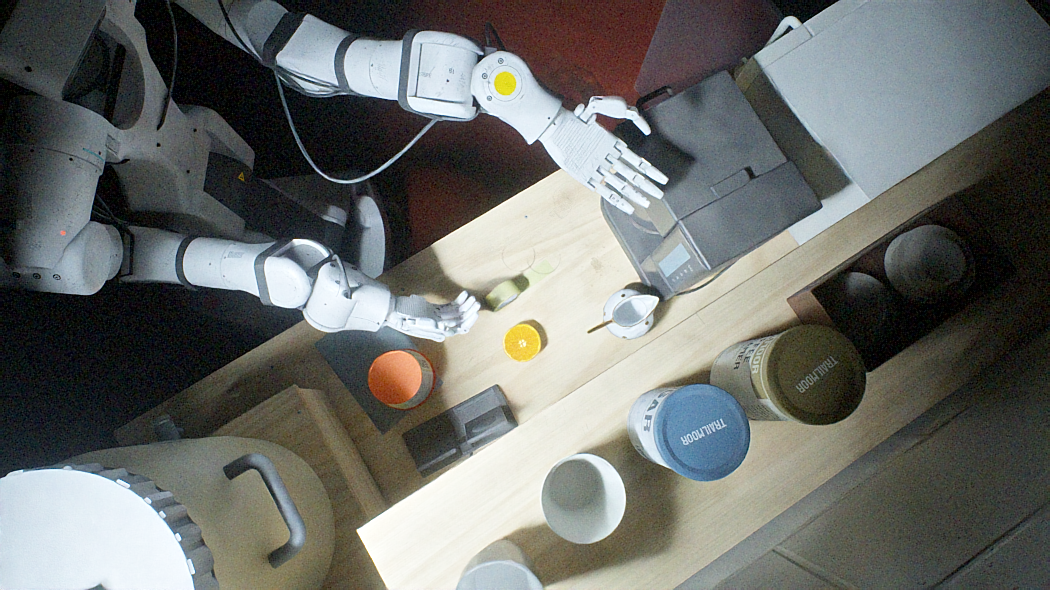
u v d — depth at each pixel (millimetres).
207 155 1075
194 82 2239
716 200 876
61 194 706
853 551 516
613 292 1188
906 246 683
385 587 920
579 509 655
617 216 1174
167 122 920
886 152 971
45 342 2040
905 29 1016
